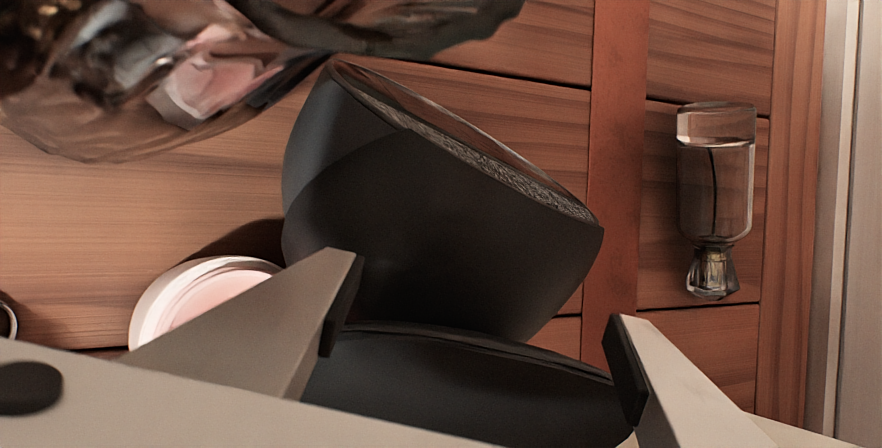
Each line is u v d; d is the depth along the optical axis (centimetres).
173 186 26.9
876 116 51.0
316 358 12.7
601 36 37.8
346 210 21.3
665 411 11.8
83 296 25.5
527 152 35.7
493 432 21.3
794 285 48.7
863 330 51.8
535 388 19.9
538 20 35.6
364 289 21.6
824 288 54.2
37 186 24.5
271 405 6.7
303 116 23.8
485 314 21.8
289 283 13.2
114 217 25.8
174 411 6.3
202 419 6.3
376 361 18.2
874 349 51.2
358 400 19.3
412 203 20.8
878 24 50.9
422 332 18.1
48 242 24.8
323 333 12.5
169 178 26.8
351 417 6.8
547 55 36.0
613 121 38.6
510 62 34.8
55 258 24.9
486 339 18.9
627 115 39.2
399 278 21.2
